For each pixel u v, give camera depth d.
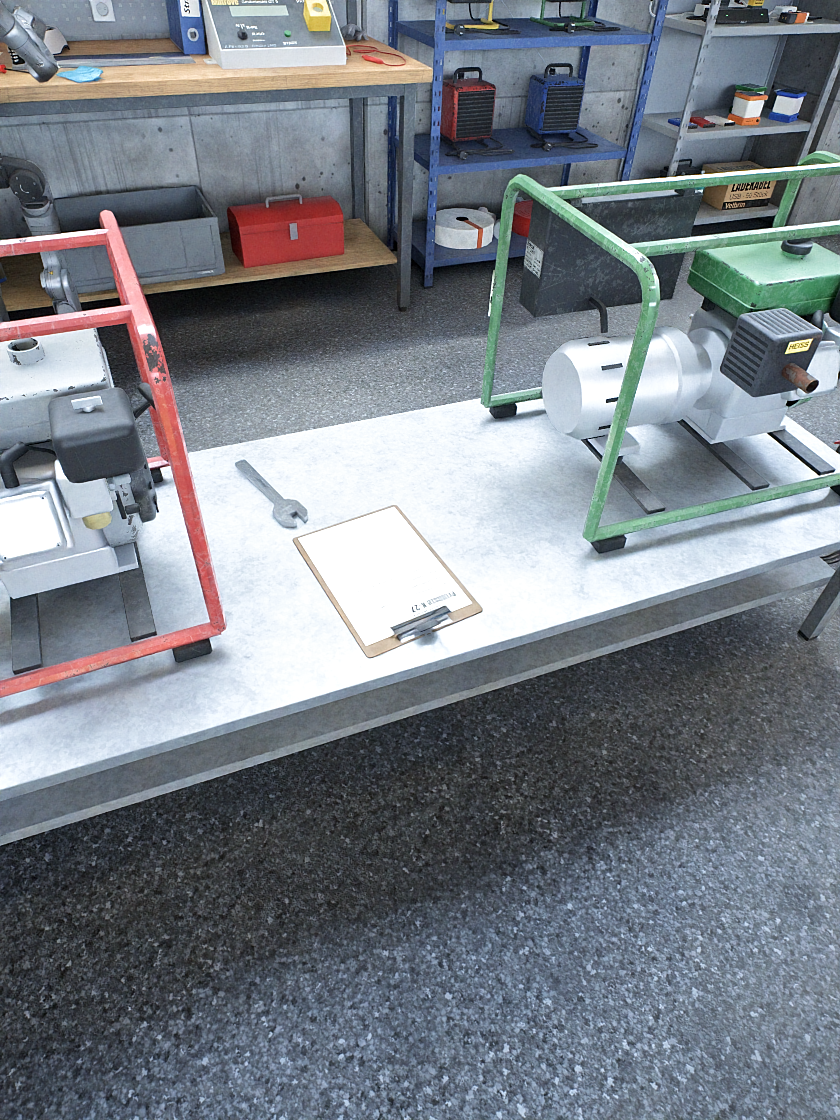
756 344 1.268
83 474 0.936
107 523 1.057
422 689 1.396
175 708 1.092
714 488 1.529
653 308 1.026
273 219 2.801
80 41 2.601
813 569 1.674
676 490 1.520
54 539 0.979
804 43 3.531
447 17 3.004
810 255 1.410
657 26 2.835
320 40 2.379
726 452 1.526
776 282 1.312
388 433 1.644
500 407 1.686
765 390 1.298
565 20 3.064
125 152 2.903
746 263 1.370
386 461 1.565
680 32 3.380
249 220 2.773
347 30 2.699
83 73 2.184
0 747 1.035
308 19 2.355
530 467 1.565
